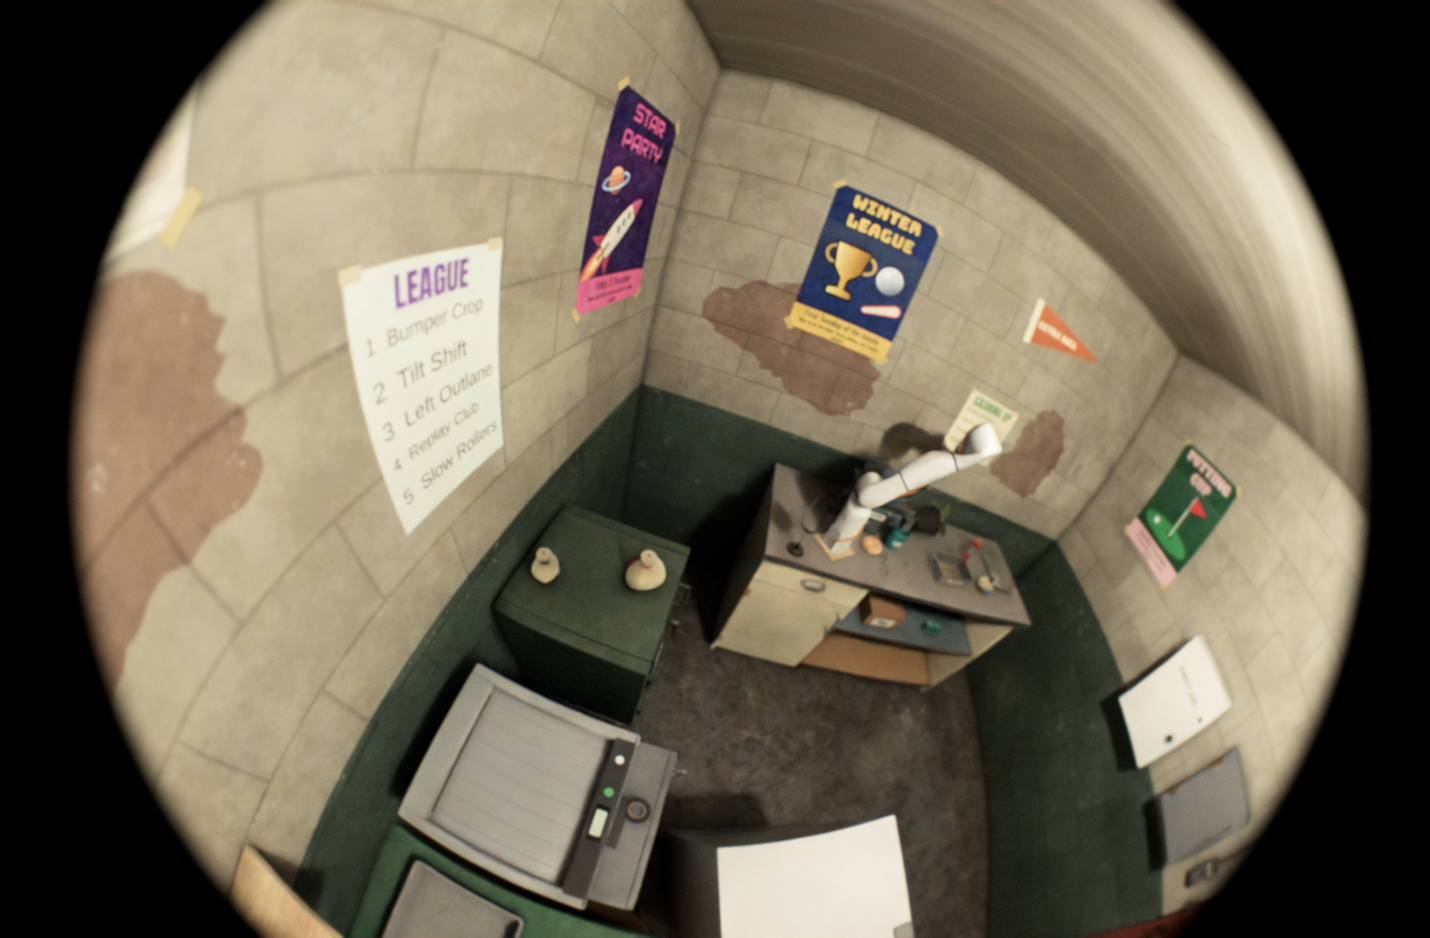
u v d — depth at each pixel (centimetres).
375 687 39.0
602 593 95.4
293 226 12.9
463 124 25.6
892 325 126.5
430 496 51.2
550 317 71.7
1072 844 51.6
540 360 74.8
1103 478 133.3
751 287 130.1
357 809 25.8
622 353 125.3
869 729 157.3
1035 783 97.2
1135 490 109.5
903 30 33.5
